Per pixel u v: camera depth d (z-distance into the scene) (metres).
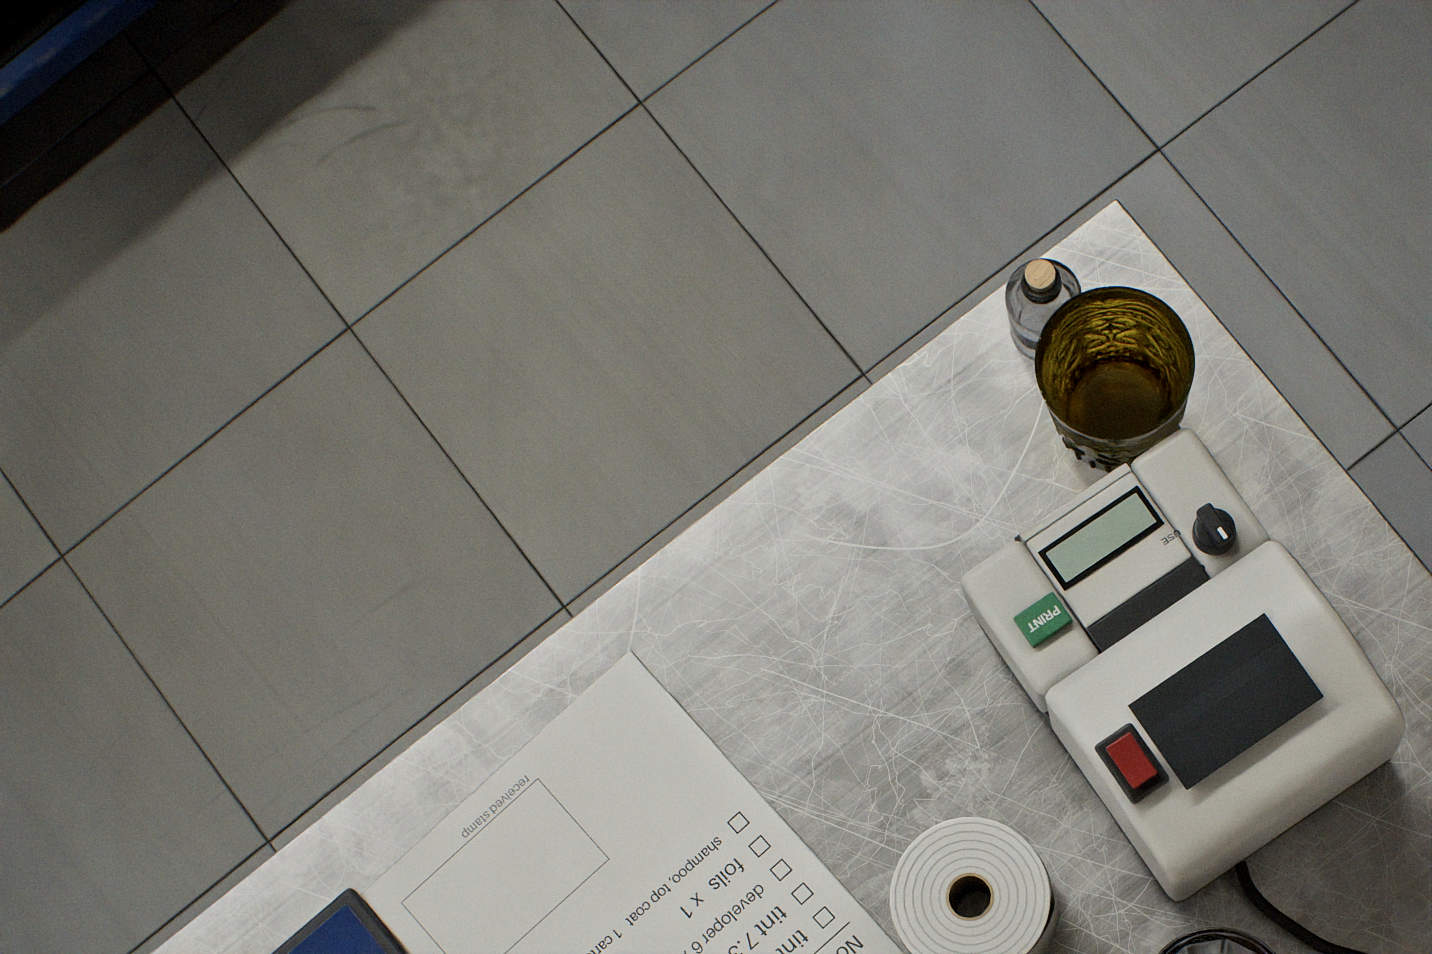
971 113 2.726
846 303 2.708
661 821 1.733
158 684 2.695
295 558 2.704
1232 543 1.644
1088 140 2.717
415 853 1.738
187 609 2.703
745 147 2.733
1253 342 2.685
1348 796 1.721
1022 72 2.729
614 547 2.689
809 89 2.737
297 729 2.683
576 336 2.717
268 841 2.673
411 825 1.746
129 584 2.709
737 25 2.749
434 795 1.748
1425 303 2.682
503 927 1.730
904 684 1.742
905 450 1.760
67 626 2.707
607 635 1.755
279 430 2.721
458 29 2.763
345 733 2.680
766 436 2.696
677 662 1.751
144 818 2.680
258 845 2.671
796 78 2.739
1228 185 2.705
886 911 1.726
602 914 1.728
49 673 2.702
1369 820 1.718
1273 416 1.752
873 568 1.752
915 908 1.662
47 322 2.746
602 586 2.685
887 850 1.730
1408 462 2.664
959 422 1.761
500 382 2.715
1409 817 1.717
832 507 1.758
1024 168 2.717
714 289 2.716
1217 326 1.761
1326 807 1.721
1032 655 1.647
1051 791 1.730
